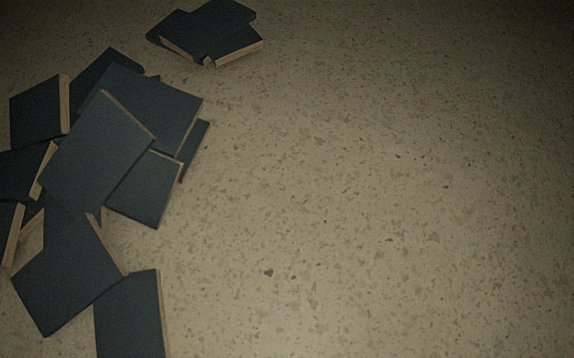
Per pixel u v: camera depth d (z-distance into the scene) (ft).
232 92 2.130
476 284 1.611
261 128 2.007
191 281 1.602
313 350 1.473
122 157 1.516
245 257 1.664
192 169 1.876
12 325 1.437
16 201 1.605
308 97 2.123
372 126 2.035
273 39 2.368
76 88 1.884
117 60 1.976
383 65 2.279
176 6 2.565
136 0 2.628
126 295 1.484
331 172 1.886
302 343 1.486
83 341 1.436
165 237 1.697
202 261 1.648
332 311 1.555
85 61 2.280
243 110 2.066
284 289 1.598
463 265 1.657
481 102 2.169
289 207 1.788
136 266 1.623
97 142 1.492
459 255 1.682
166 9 2.548
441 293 1.593
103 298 1.477
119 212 1.622
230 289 1.591
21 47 2.394
